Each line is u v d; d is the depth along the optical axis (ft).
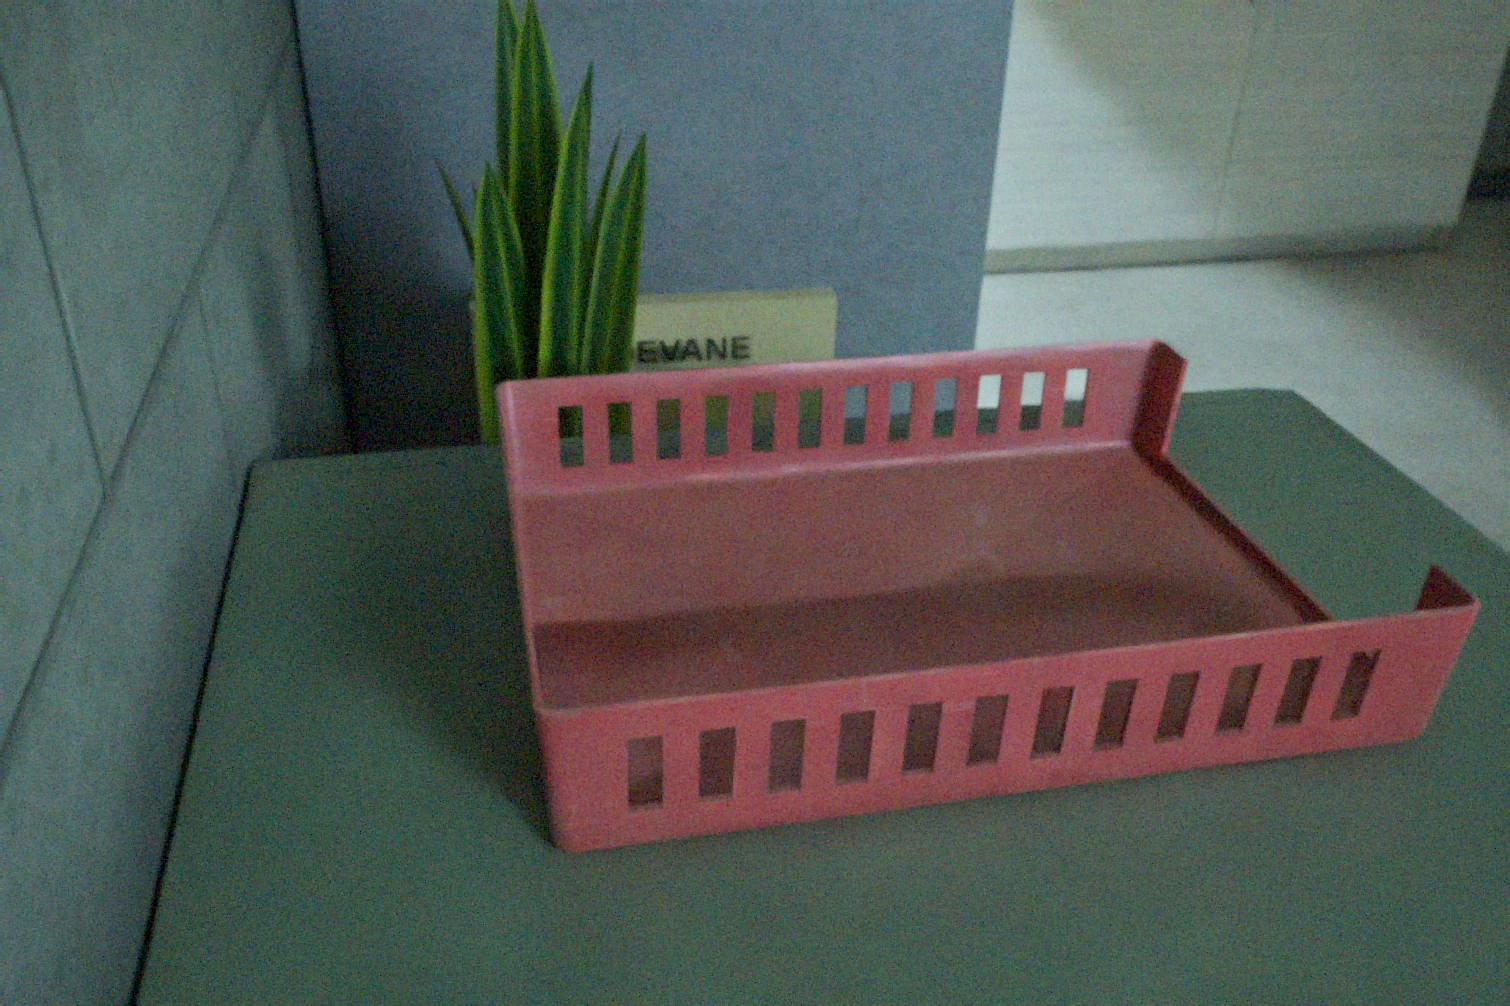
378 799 1.580
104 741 1.330
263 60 2.939
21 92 1.248
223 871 1.476
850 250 4.234
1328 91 11.416
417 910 1.434
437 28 3.656
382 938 1.400
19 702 1.104
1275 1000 1.357
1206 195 11.660
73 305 1.354
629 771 1.613
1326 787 1.637
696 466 2.223
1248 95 11.278
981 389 9.650
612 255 3.055
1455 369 10.158
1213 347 10.420
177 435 1.773
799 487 2.230
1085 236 11.609
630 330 3.088
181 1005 1.321
